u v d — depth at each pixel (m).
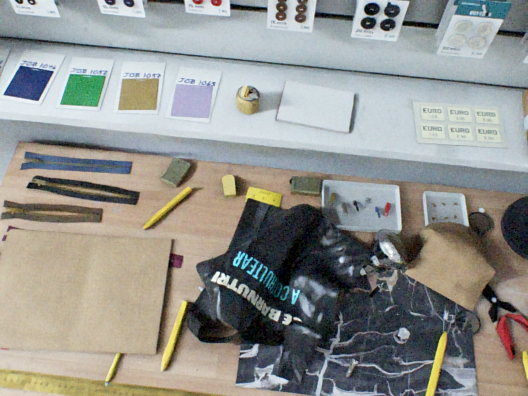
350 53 0.750
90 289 0.898
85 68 0.778
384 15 0.643
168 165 1.038
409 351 0.864
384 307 0.901
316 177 1.033
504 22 0.672
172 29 0.746
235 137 0.729
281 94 0.764
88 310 0.879
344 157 0.988
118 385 0.825
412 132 0.735
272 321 0.881
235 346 0.862
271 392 0.827
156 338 0.855
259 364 0.847
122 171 1.026
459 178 1.041
